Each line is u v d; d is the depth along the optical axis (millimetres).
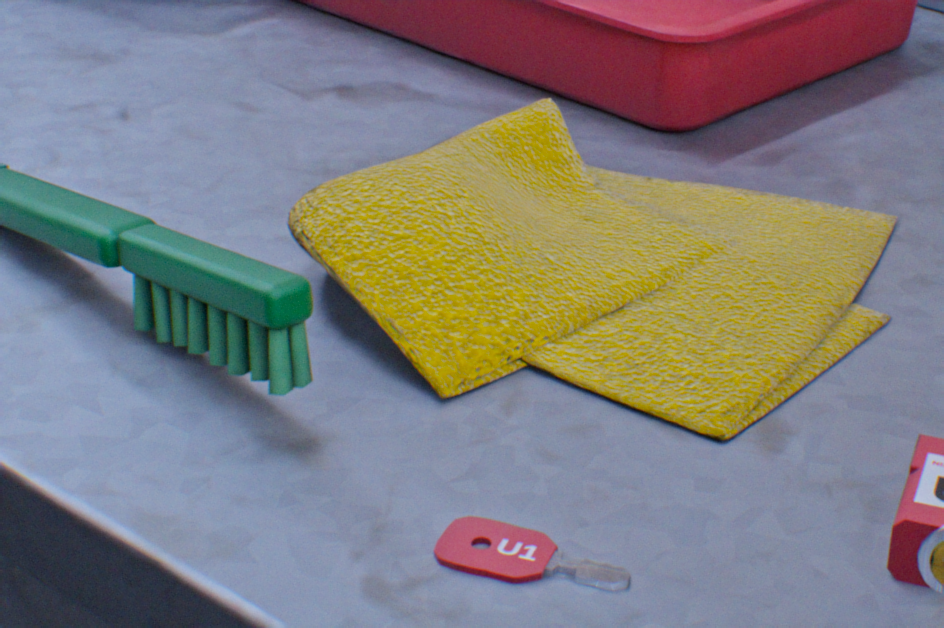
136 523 491
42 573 516
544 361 578
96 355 574
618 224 662
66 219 600
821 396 572
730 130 781
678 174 733
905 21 881
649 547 491
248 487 509
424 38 853
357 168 723
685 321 606
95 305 605
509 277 603
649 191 705
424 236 604
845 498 518
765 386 568
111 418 540
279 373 530
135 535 486
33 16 877
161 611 482
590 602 468
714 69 766
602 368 576
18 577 551
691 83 759
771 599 472
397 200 618
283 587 467
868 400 571
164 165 717
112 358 573
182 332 567
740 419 551
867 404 569
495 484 517
